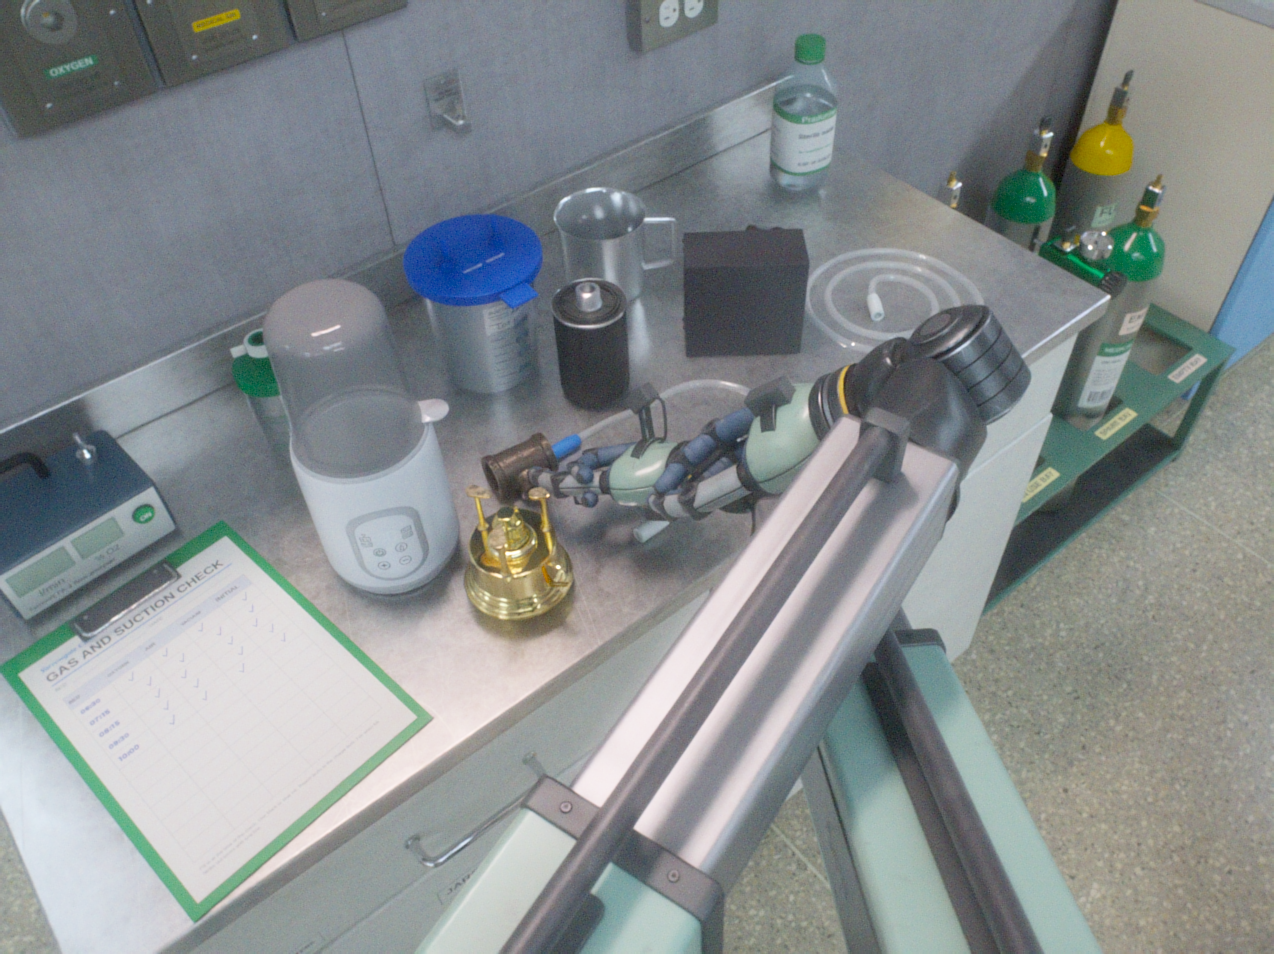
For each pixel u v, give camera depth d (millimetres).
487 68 1189
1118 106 1844
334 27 1012
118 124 970
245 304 1164
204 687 924
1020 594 2043
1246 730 1842
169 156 1017
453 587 996
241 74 1016
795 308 1158
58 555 959
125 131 977
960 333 607
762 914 1648
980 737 535
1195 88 1884
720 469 789
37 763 883
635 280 1256
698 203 1414
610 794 399
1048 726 1854
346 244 1203
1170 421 2349
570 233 1276
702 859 416
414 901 1028
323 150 1118
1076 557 2101
